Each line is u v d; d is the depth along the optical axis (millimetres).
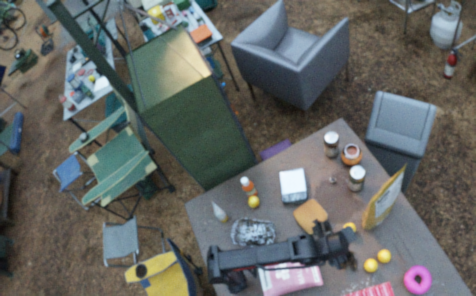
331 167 1258
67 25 893
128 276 1850
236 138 1356
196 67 1103
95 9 5678
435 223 1796
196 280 1657
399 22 2885
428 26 2733
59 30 5804
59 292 2409
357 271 998
